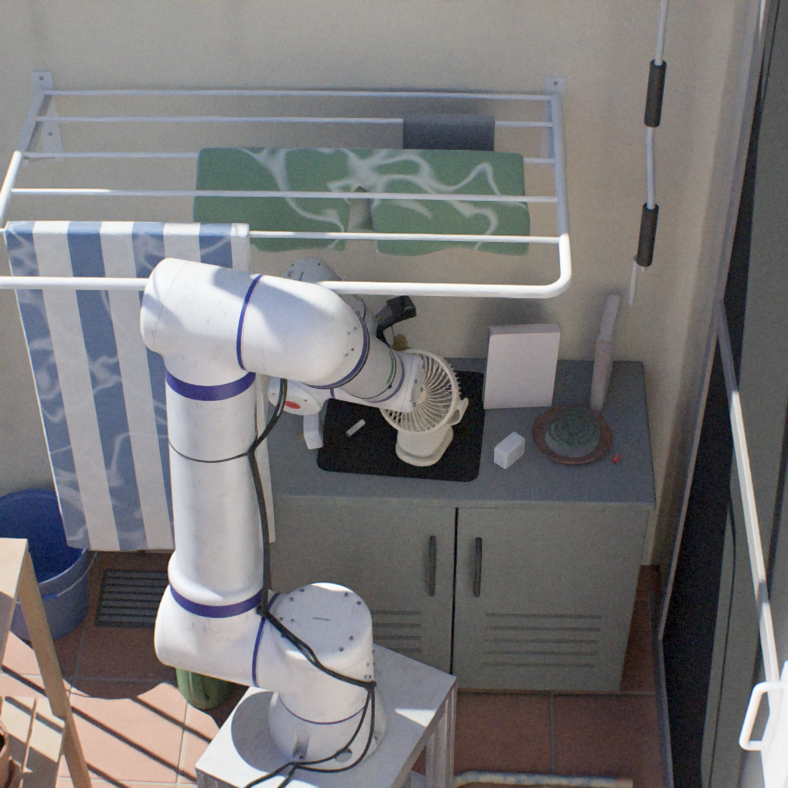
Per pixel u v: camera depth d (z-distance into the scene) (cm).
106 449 284.8
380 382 262.1
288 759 273.7
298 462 304.6
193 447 238.6
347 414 312.9
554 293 243.6
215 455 239.1
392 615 322.8
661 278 309.5
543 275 309.9
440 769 300.9
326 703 261.8
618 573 312.1
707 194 295.4
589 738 334.9
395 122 274.0
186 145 291.1
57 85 282.6
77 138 290.5
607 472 303.0
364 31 273.8
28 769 293.7
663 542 362.2
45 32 275.0
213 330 225.5
